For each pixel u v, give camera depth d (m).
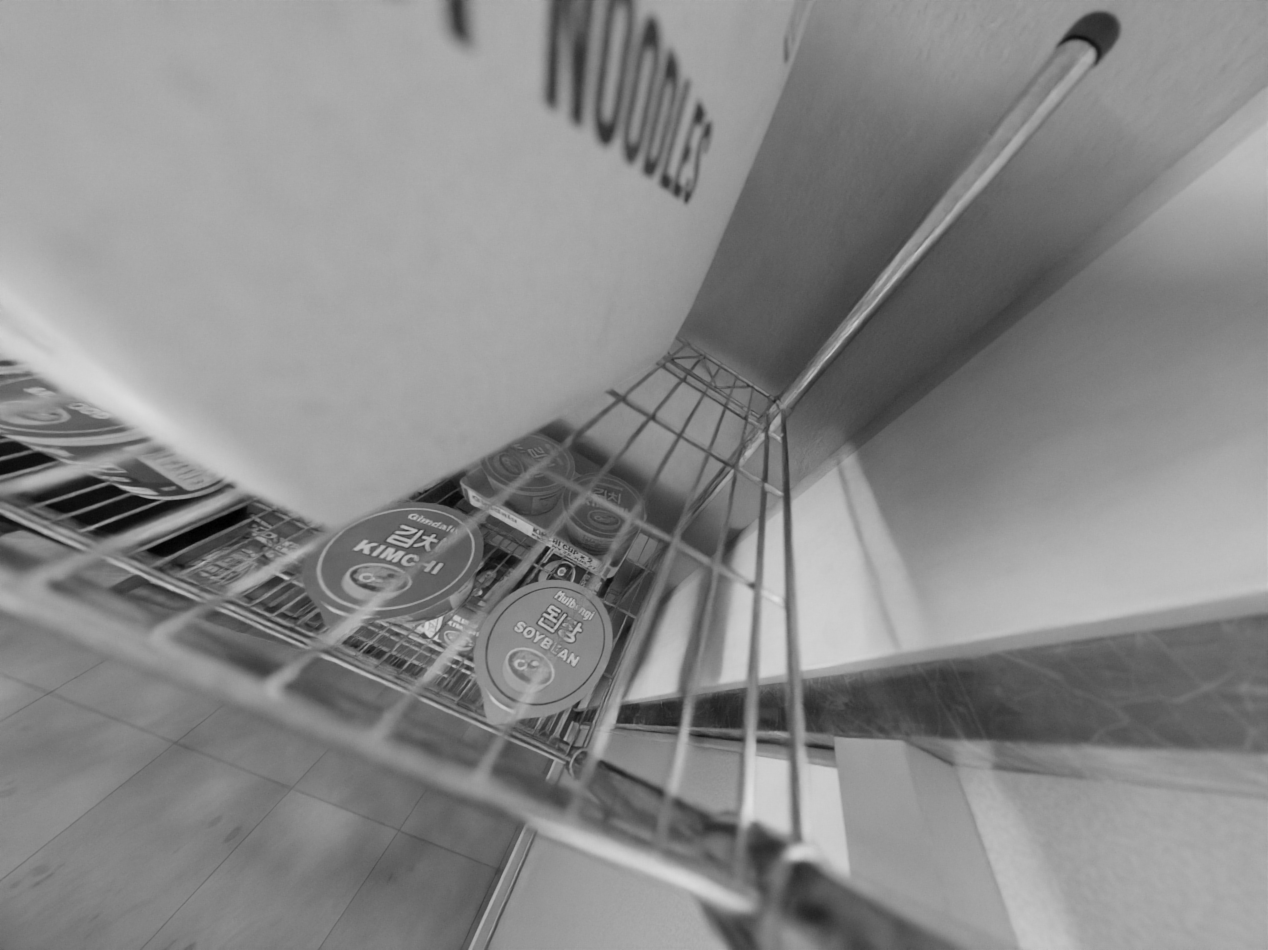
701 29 0.082
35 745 0.799
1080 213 0.222
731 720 0.335
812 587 0.306
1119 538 0.134
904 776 0.171
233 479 0.068
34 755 0.791
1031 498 0.172
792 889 0.069
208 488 0.331
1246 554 0.105
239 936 0.764
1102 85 0.188
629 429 0.498
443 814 1.024
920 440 0.276
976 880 0.147
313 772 0.962
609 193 0.086
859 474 0.333
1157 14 0.170
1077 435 0.168
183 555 0.558
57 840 0.740
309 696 0.060
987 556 0.177
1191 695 0.108
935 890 0.139
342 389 0.056
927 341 0.300
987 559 0.177
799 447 0.424
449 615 0.565
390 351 0.060
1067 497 0.158
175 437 0.058
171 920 0.741
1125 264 0.192
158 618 0.074
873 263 0.274
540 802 0.064
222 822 0.846
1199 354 0.141
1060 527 0.154
